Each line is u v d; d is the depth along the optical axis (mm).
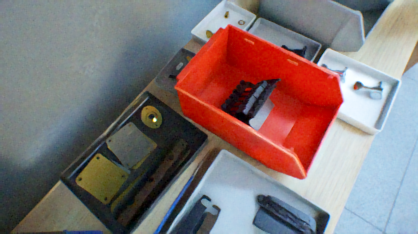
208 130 392
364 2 476
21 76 323
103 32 400
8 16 275
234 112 372
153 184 354
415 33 479
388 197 514
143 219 333
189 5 571
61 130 436
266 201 332
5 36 283
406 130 579
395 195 516
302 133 373
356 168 367
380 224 492
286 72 373
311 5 411
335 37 424
